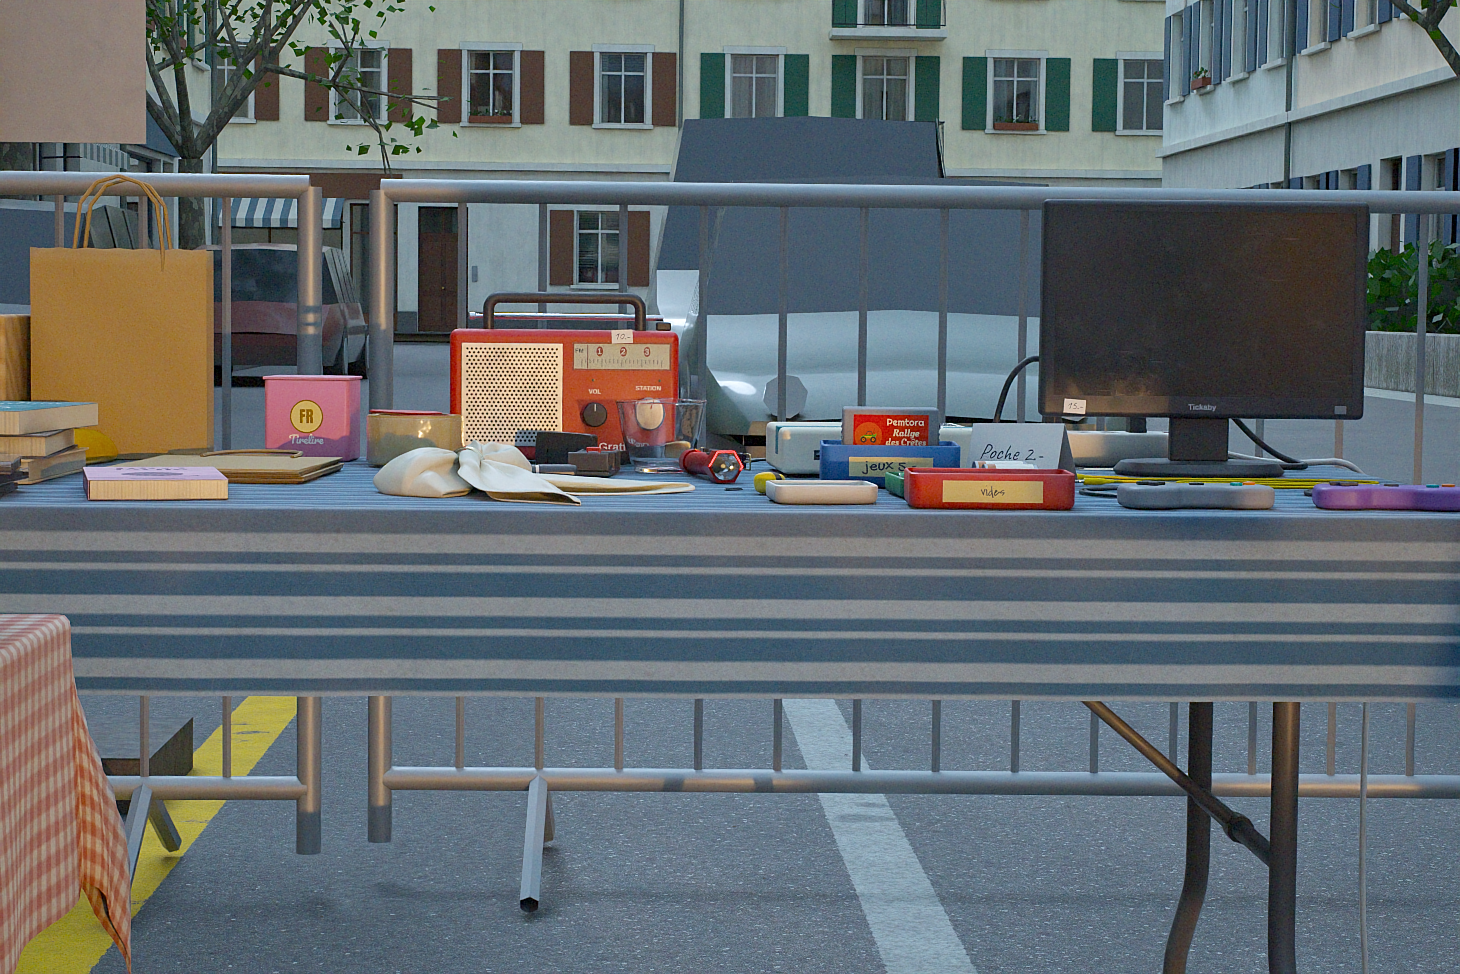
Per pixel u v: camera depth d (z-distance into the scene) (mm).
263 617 2322
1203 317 2887
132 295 2947
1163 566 2350
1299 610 2356
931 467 2629
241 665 2322
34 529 2314
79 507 2317
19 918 1400
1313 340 2886
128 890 1563
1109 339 2890
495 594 2332
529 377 2963
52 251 2941
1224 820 2751
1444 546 2358
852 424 2642
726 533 2335
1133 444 3027
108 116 5187
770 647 2340
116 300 2947
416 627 2330
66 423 2681
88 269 2943
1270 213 2878
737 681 2340
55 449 2642
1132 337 2889
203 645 2319
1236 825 2734
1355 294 2882
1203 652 2352
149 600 2319
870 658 2346
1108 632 2349
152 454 2964
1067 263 2885
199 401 2964
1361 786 3097
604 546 2332
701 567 2335
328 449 2962
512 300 2980
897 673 2347
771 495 2432
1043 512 2356
